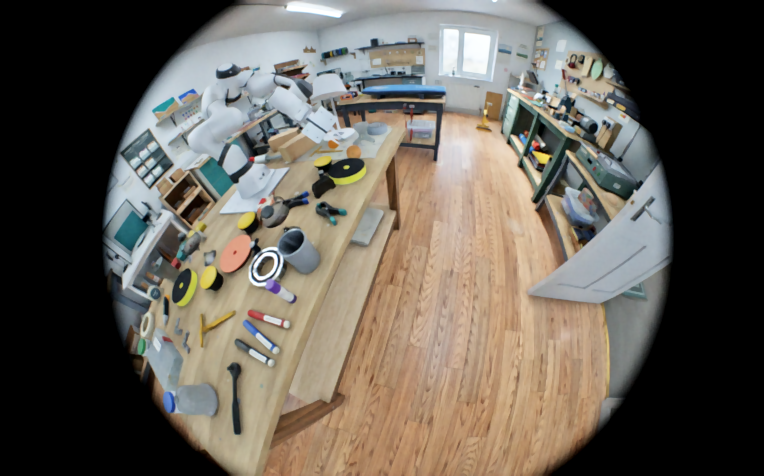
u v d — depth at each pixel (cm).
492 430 63.6
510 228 149.3
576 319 91.7
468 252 139.6
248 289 42.3
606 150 80.7
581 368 69.3
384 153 75.9
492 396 77.4
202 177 141.0
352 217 54.1
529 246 136.1
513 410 68.3
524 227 148.5
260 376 28.8
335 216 55.1
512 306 109.6
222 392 24.9
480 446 58.5
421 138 214.8
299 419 42.5
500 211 162.3
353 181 64.3
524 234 143.9
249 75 46.6
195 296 41.2
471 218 159.9
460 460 54.9
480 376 86.6
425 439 67.4
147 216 81.3
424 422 74.3
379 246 120.8
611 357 62.9
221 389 25.3
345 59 301.4
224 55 115.4
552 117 115.9
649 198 24.2
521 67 213.8
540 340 91.2
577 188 141.2
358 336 110.2
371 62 299.8
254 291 41.9
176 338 31.6
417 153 235.6
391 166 106.1
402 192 187.8
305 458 58.6
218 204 71.6
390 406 82.3
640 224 33.0
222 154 48.8
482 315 109.7
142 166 80.9
